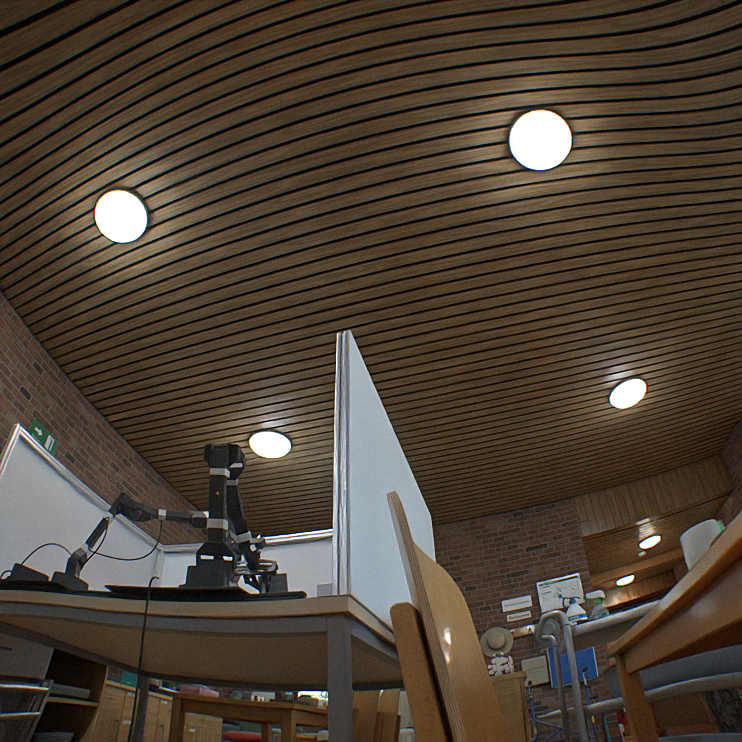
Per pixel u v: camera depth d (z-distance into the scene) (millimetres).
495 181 2322
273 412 3629
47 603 916
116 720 2226
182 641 1052
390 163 2276
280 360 3224
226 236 2508
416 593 436
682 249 2584
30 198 2137
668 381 3539
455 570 4709
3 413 2486
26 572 1023
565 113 2008
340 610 767
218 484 1154
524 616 4156
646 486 4647
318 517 4903
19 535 1403
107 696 2206
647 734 889
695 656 1183
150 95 1871
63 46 1599
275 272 2720
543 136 2054
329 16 1660
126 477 3739
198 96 1897
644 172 2215
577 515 4711
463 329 3078
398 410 3676
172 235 2471
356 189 2380
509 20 1662
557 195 2379
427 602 425
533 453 4180
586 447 4171
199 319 2966
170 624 827
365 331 3064
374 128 2104
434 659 382
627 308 2962
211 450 1187
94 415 3493
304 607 786
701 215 2411
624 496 4666
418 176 2306
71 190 2185
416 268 2725
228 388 3408
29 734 1519
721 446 4432
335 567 826
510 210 2449
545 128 2027
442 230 2559
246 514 4842
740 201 2272
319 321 2990
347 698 665
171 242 2502
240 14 1611
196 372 3275
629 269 2724
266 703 1730
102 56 1653
